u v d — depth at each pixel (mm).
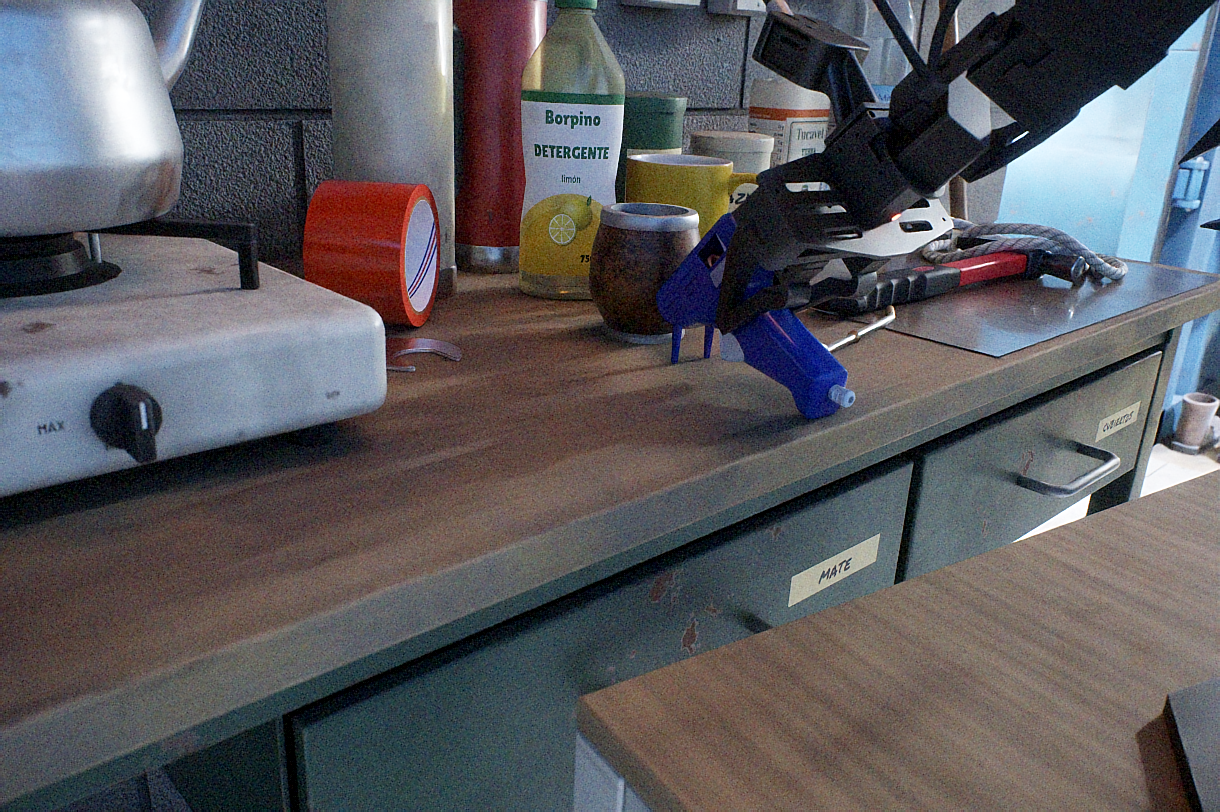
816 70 502
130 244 573
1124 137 2749
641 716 393
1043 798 359
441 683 434
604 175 757
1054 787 365
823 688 416
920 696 414
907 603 485
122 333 404
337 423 510
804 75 504
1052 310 821
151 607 339
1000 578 514
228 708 325
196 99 797
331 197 646
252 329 425
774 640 449
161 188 469
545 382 588
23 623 327
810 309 791
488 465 467
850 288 558
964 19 1537
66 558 368
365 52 686
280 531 396
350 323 454
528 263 779
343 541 390
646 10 1093
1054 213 2899
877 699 411
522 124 750
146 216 464
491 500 431
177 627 328
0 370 363
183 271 514
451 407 540
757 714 398
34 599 341
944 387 615
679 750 375
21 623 327
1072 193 2850
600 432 514
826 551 636
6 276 458
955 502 751
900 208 507
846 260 557
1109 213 2786
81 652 313
